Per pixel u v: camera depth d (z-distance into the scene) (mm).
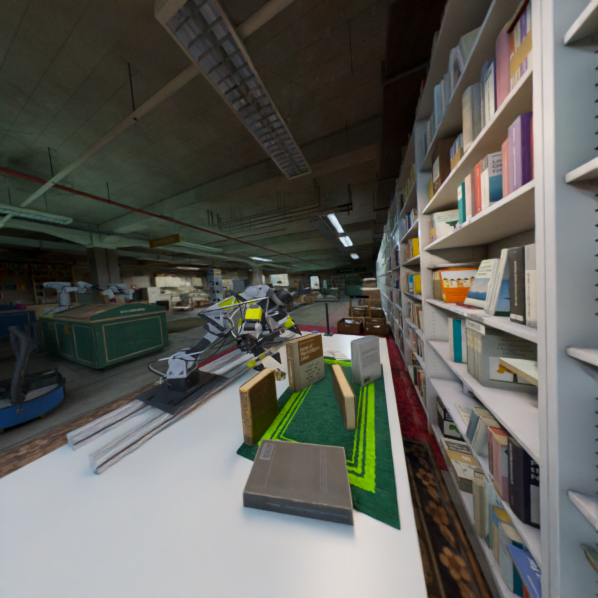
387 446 398
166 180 2564
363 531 267
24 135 1744
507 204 393
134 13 1010
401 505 296
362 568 233
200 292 11662
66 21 1028
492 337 551
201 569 238
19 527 290
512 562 468
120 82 1339
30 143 1838
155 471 370
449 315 969
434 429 994
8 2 952
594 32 246
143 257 5983
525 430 404
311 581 225
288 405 548
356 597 212
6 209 2334
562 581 302
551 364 294
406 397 1382
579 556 292
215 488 333
